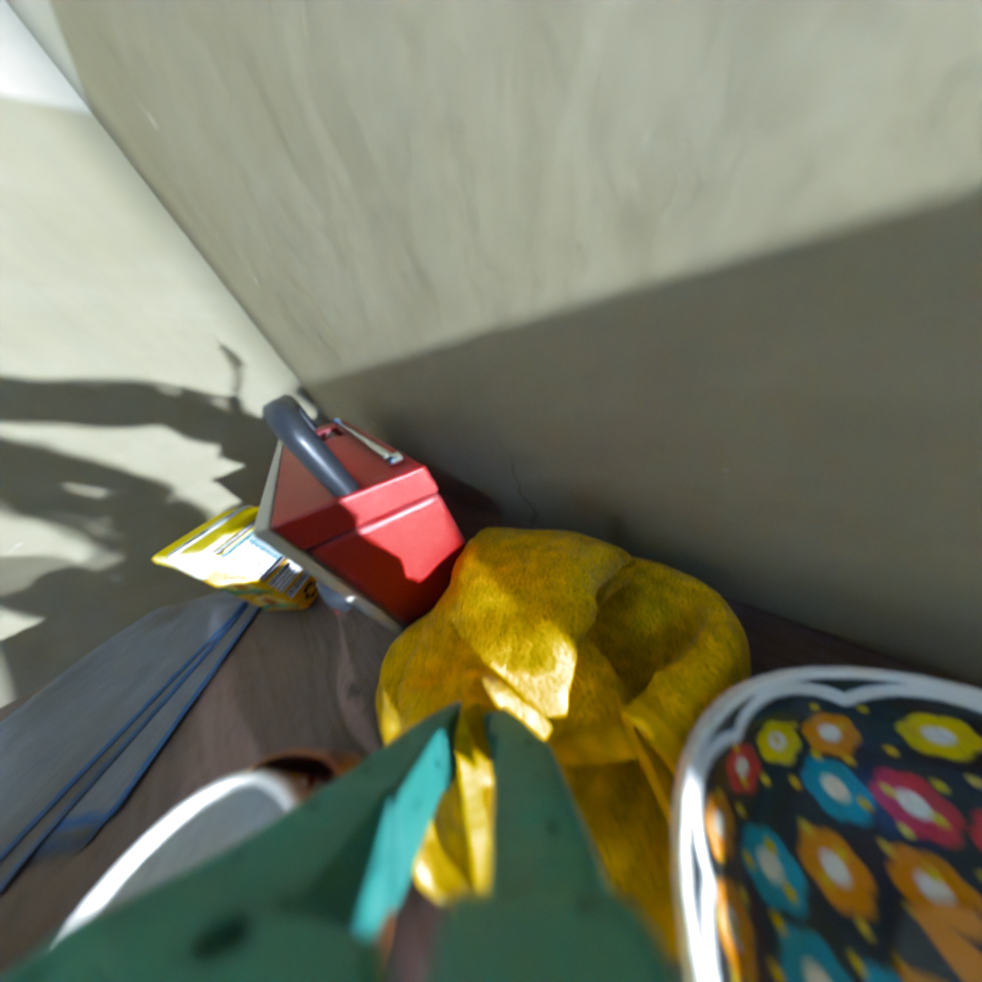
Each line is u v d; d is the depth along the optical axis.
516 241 0.098
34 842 0.116
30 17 0.194
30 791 0.132
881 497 0.082
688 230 0.071
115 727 0.152
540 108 0.073
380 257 0.143
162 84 0.157
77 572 0.313
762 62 0.051
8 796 0.132
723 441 0.099
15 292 0.237
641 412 0.111
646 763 0.079
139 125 0.201
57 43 0.195
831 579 0.108
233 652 0.186
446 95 0.083
